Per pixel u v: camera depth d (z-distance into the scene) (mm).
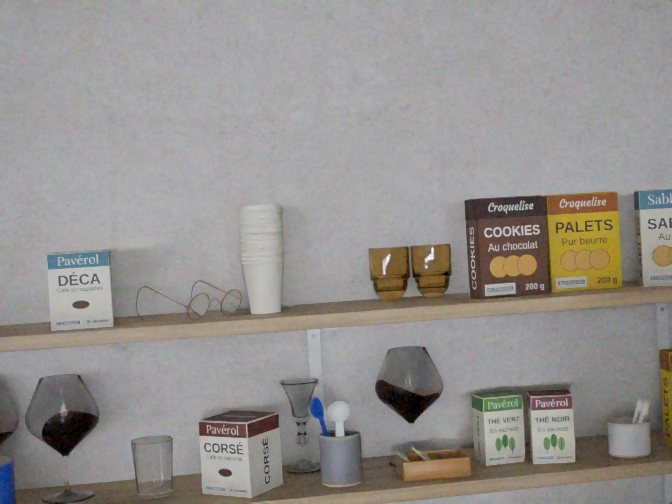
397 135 2100
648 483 2196
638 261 2036
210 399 2050
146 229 2025
